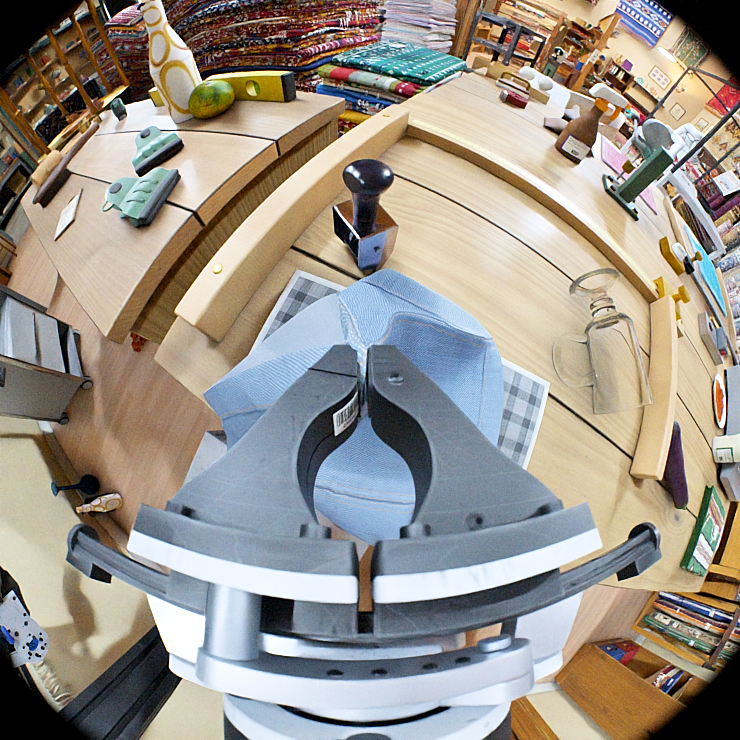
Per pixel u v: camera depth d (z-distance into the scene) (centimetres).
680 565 17.7
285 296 23.6
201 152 23.7
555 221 29.3
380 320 23.1
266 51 48.2
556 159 34.4
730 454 18.0
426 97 35.6
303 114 26.0
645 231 36.6
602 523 20.7
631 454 22.7
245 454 5.6
